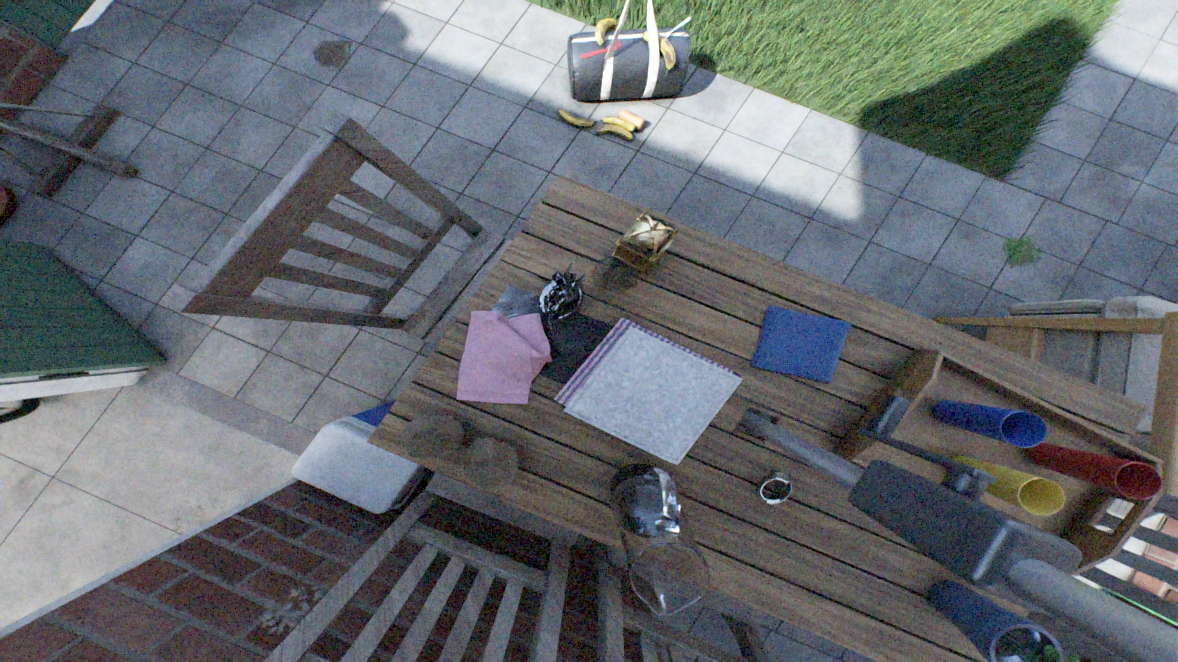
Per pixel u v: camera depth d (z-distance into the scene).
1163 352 0.796
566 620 0.945
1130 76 1.393
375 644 0.537
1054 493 0.478
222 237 1.365
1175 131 1.377
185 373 1.329
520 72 1.407
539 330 0.571
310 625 0.522
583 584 1.105
